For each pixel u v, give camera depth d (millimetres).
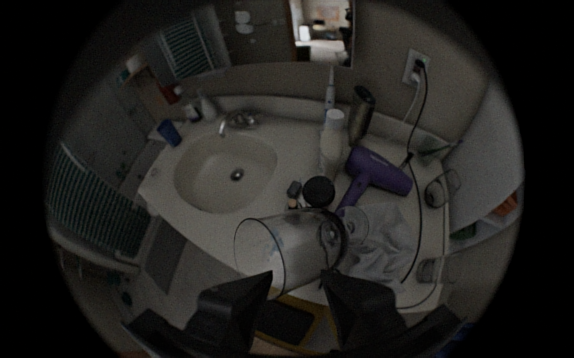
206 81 544
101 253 565
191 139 599
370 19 177
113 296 591
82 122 446
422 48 160
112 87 707
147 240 1229
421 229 283
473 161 195
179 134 592
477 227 234
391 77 291
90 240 458
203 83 558
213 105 599
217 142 640
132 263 980
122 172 1263
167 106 803
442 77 180
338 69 351
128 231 958
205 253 1145
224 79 515
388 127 415
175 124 875
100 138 809
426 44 141
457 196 270
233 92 568
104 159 938
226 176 648
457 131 259
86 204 455
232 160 679
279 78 451
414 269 240
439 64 158
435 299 163
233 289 67
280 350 202
